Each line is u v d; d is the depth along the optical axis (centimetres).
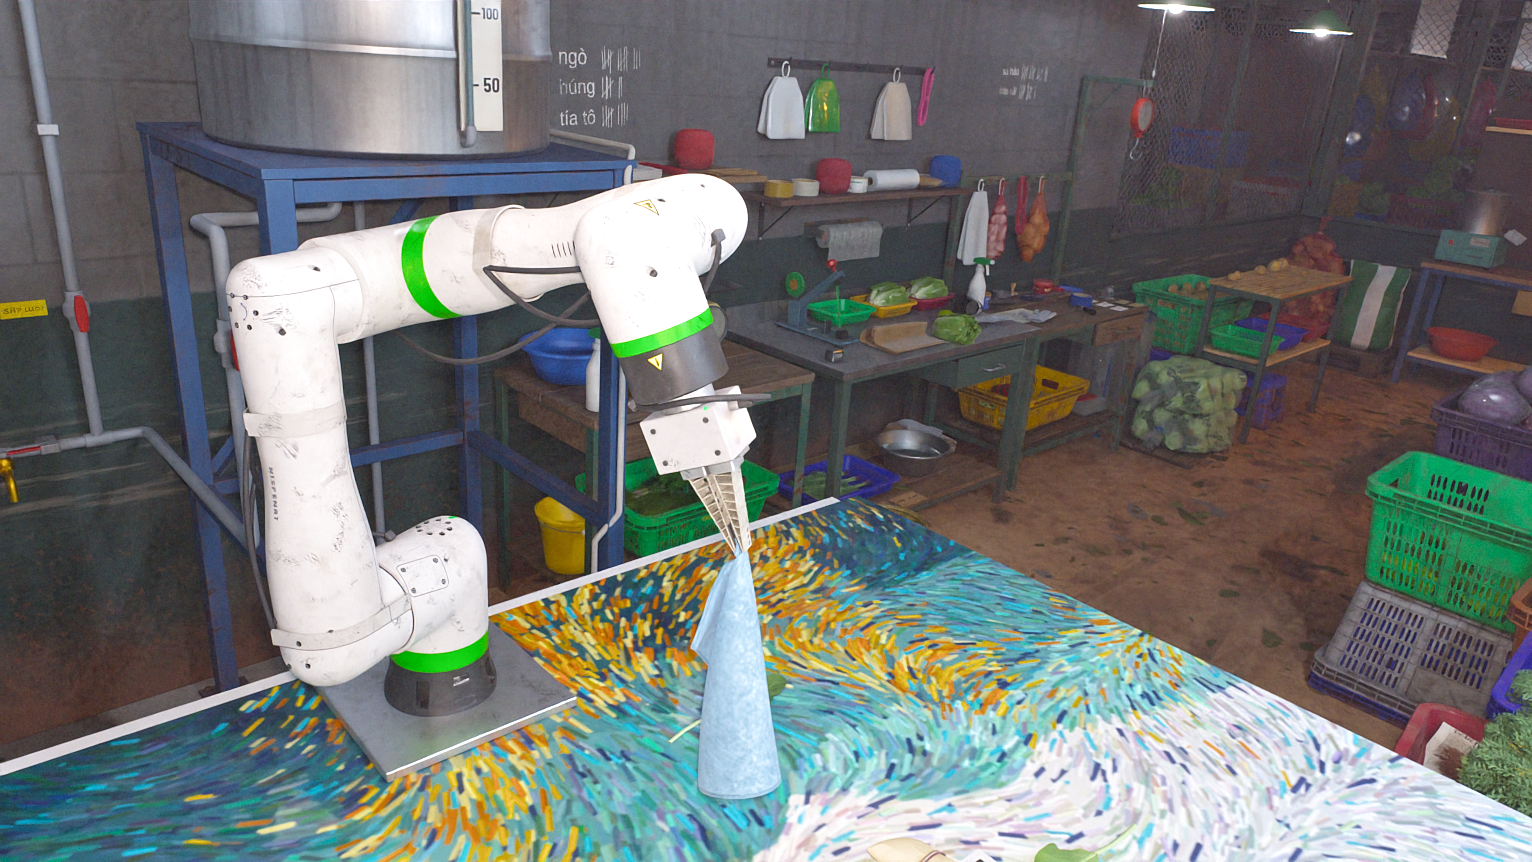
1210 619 363.9
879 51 397.0
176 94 242.6
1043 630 178.9
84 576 260.9
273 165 183.2
